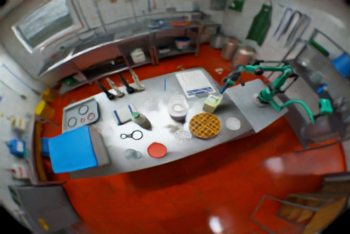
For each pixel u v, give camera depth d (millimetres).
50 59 1373
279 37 1127
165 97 777
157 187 1103
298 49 980
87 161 409
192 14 1712
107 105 754
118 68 1999
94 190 1000
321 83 858
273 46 1378
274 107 699
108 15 1238
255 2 977
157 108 720
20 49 688
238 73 510
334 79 617
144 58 2029
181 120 688
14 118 725
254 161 1222
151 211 892
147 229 681
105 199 940
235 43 1918
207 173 1192
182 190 1079
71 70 1475
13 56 647
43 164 948
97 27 1343
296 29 763
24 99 1081
